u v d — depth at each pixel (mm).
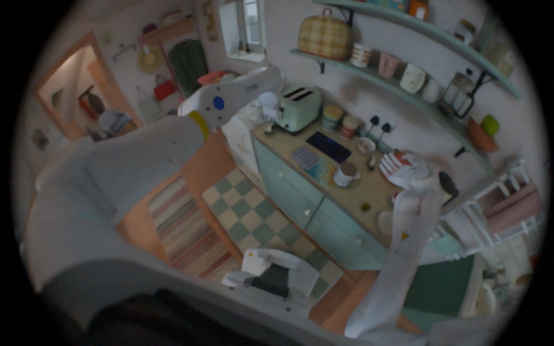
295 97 738
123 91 1120
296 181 824
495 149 173
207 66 1790
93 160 80
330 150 785
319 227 992
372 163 687
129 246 68
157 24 875
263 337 61
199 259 1259
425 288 675
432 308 466
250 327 71
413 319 669
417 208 230
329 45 471
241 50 1276
